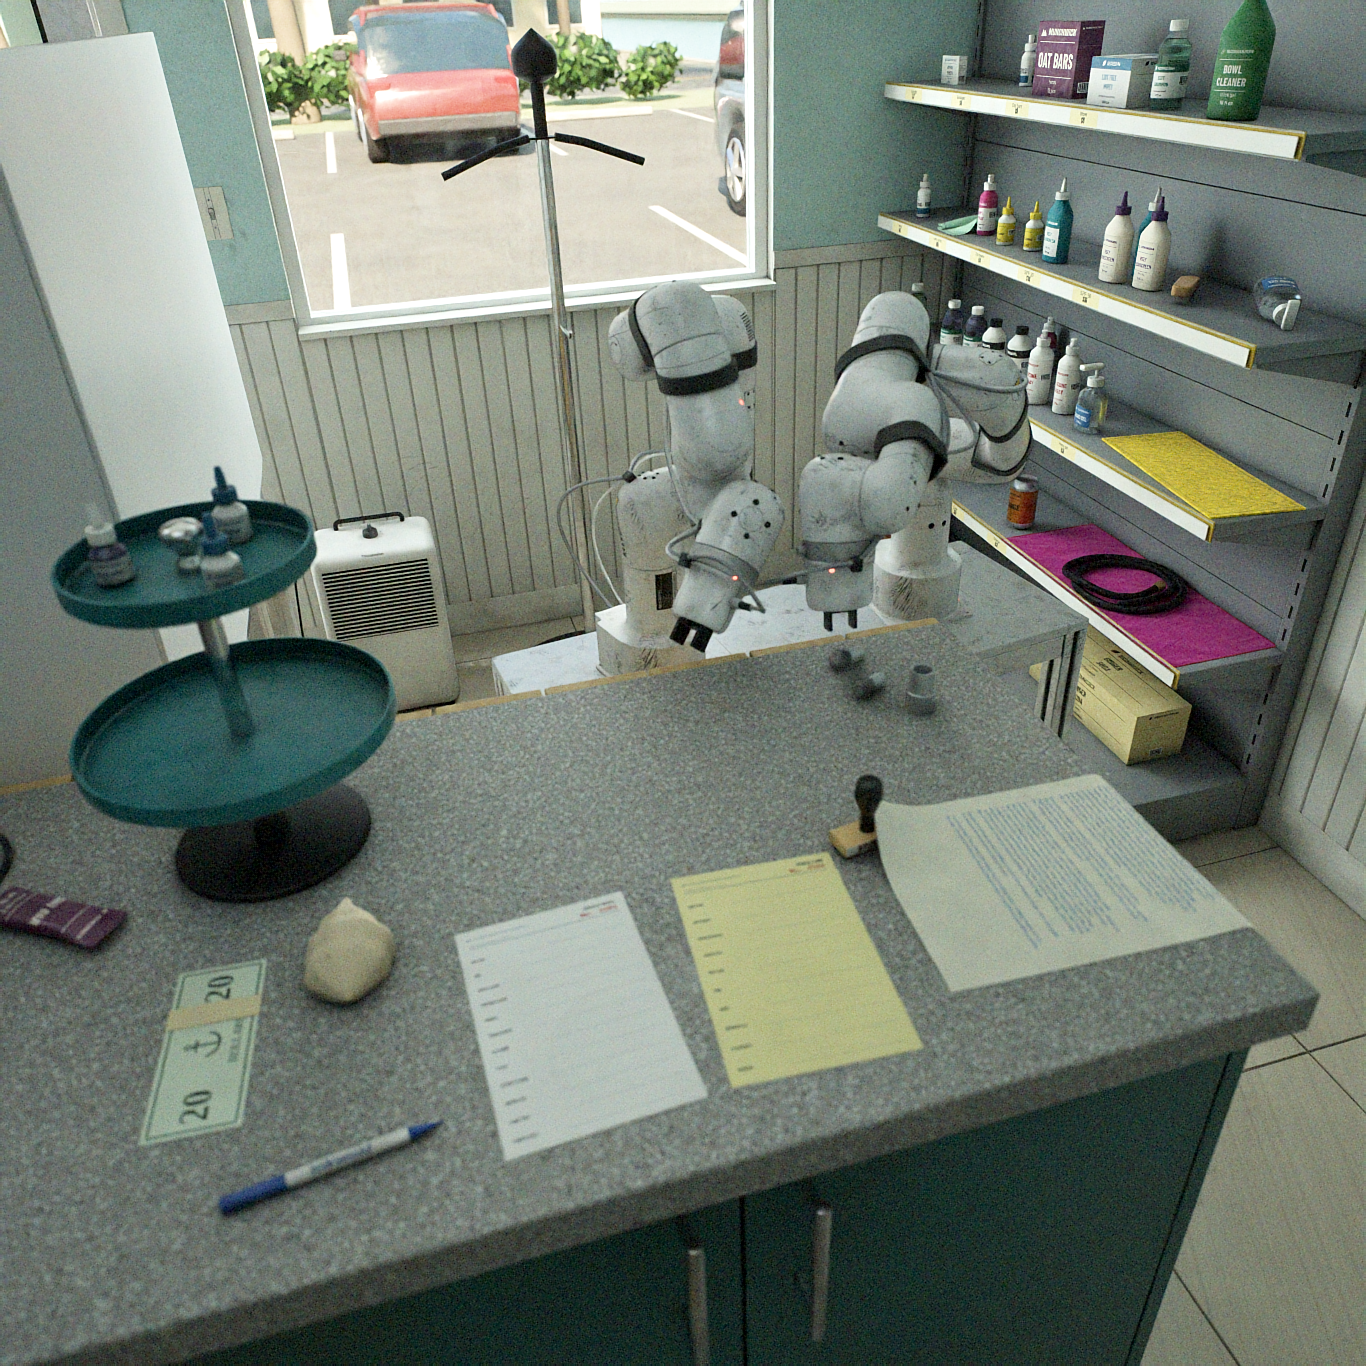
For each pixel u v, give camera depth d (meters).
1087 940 0.854
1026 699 2.600
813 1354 0.945
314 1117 0.745
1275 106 1.950
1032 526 2.689
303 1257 0.661
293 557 0.821
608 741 1.109
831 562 1.135
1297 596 2.091
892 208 2.981
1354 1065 1.865
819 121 2.814
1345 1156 1.723
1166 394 2.358
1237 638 2.199
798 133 2.815
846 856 0.940
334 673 1.011
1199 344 1.878
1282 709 2.229
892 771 1.048
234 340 2.692
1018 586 1.647
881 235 3.010
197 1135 0.736
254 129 2.523
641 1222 0.708
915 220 2.841
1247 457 2.165
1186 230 2.214
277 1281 0.649
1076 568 2.487
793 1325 0.910
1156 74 1.939
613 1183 0.695
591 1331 0.830
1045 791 1.013
